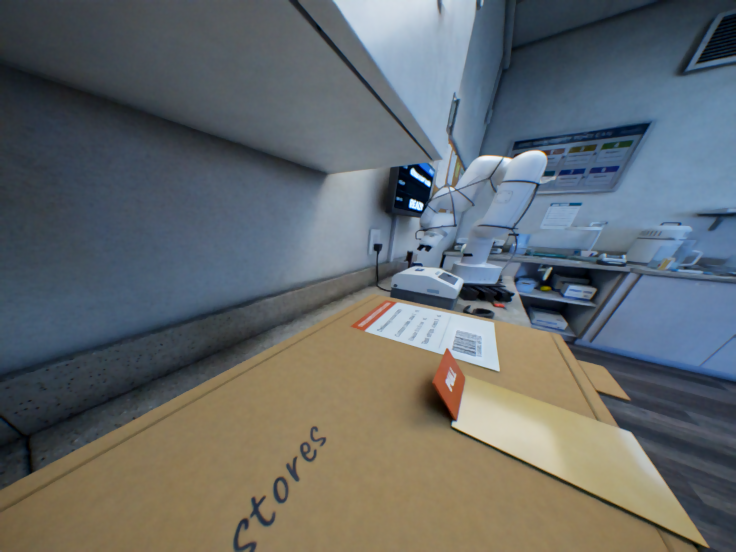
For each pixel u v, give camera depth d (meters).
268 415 0.108
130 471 0.082
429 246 0.712
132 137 0.219
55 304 0.211
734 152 1.375
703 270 1.420
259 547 0.064
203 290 0.323
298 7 0.109
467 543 0.066
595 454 0.093
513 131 1.877
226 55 0.141
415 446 0.095
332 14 0.112
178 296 0.298
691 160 1.467
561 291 1.849
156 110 0.215
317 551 0.064
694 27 1.299
